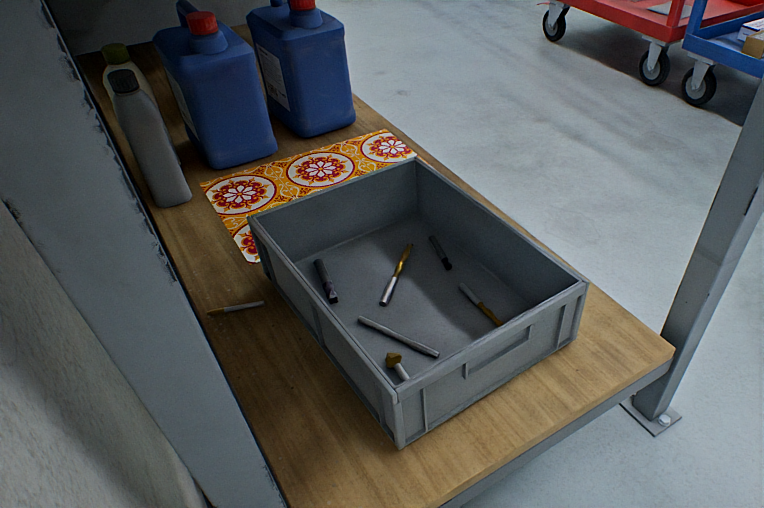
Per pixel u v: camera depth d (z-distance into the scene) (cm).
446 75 200.7
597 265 124.5
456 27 237.9
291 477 63.5
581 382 73.6
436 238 93.9
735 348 107.0
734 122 175.7
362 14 249.5
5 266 34.2
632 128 172.2
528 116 177.5
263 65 118.6
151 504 42.6
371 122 126.8
